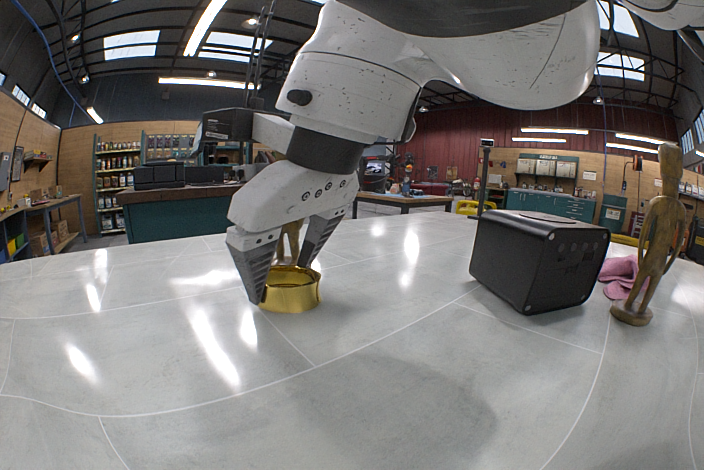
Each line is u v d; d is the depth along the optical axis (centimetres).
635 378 9.8
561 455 5.6
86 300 18.3
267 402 11.9
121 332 15.3
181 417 9.0
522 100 10.8
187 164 378.9
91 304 17.9
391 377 15.0
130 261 31.4
